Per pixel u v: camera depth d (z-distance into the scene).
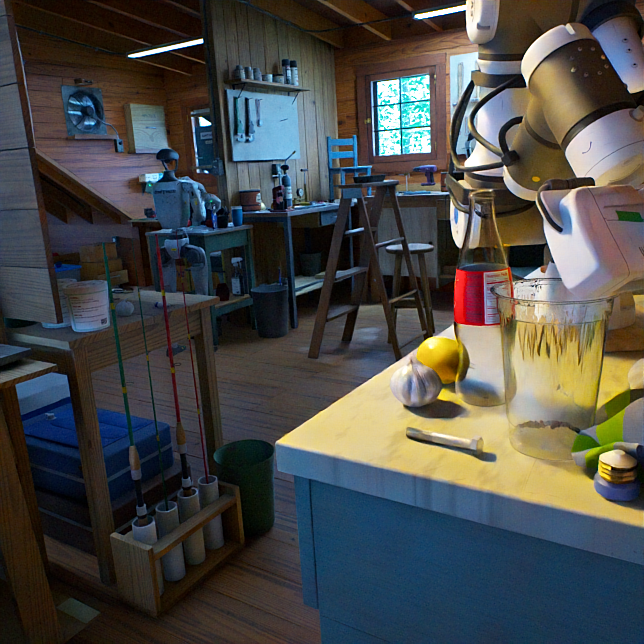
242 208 4.626
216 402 2.112
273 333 4.354
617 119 0.472
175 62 6.333
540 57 0.512
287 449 0.555
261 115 4.766
